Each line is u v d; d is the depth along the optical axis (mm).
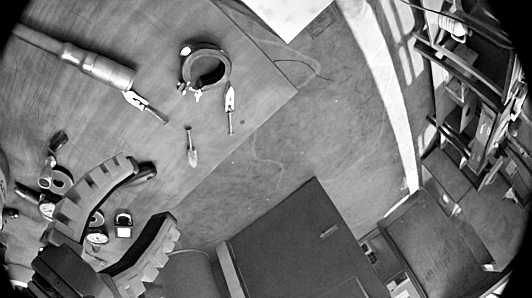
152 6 210
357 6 1152
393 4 1193
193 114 324
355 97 1654
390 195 3299
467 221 2787
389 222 4390
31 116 217
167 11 220
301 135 1722
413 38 1437
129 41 226
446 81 1593
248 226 2321
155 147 336
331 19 1173
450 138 1971
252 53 294
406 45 1465
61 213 96
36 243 359
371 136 2056
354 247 1648
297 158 1879
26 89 192
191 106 315
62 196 319
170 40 245
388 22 1285
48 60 189
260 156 1719
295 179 2059
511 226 1650
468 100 1552
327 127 1763
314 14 439
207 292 1992
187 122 329
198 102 315
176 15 228
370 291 1421
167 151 349
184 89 266
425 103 2057
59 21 168
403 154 2570
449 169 2534
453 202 2369
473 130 2209
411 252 4037
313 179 2114
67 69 209
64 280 75
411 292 3655
